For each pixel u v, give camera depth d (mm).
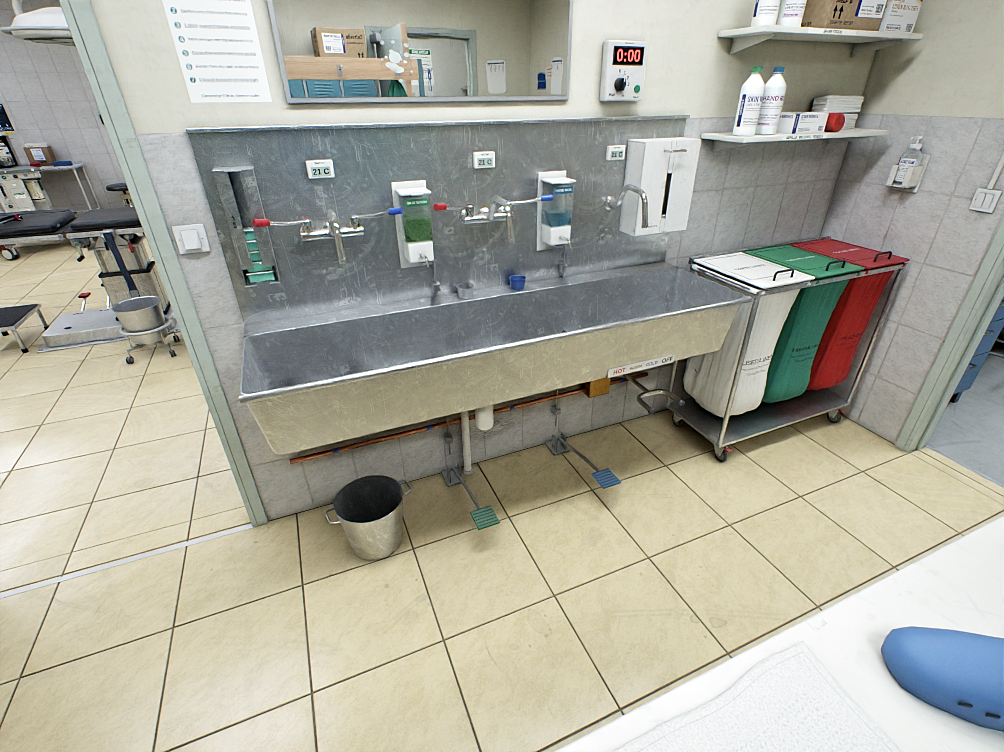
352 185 1655
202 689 1533
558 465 2443
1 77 5787
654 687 1534
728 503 2215
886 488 2295
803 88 2227
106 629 1705
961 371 2347
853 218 2539
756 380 2289
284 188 1580
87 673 1577
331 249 1721
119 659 1615
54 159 6230
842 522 2116
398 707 1487
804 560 1946
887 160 2345
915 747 539
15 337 3452
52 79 5960
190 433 2681
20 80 5858
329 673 1574
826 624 663
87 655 1630
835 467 2424
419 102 1635
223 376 1781
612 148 1953
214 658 1617
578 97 1838
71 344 3601
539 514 2161
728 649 1638
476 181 1815
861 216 2501
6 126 5348
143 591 1835
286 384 1749
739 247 2514
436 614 1750
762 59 2076
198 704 1496
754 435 2447
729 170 2268
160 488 2310
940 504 2206
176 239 1528
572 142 1894
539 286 2047
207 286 1630
